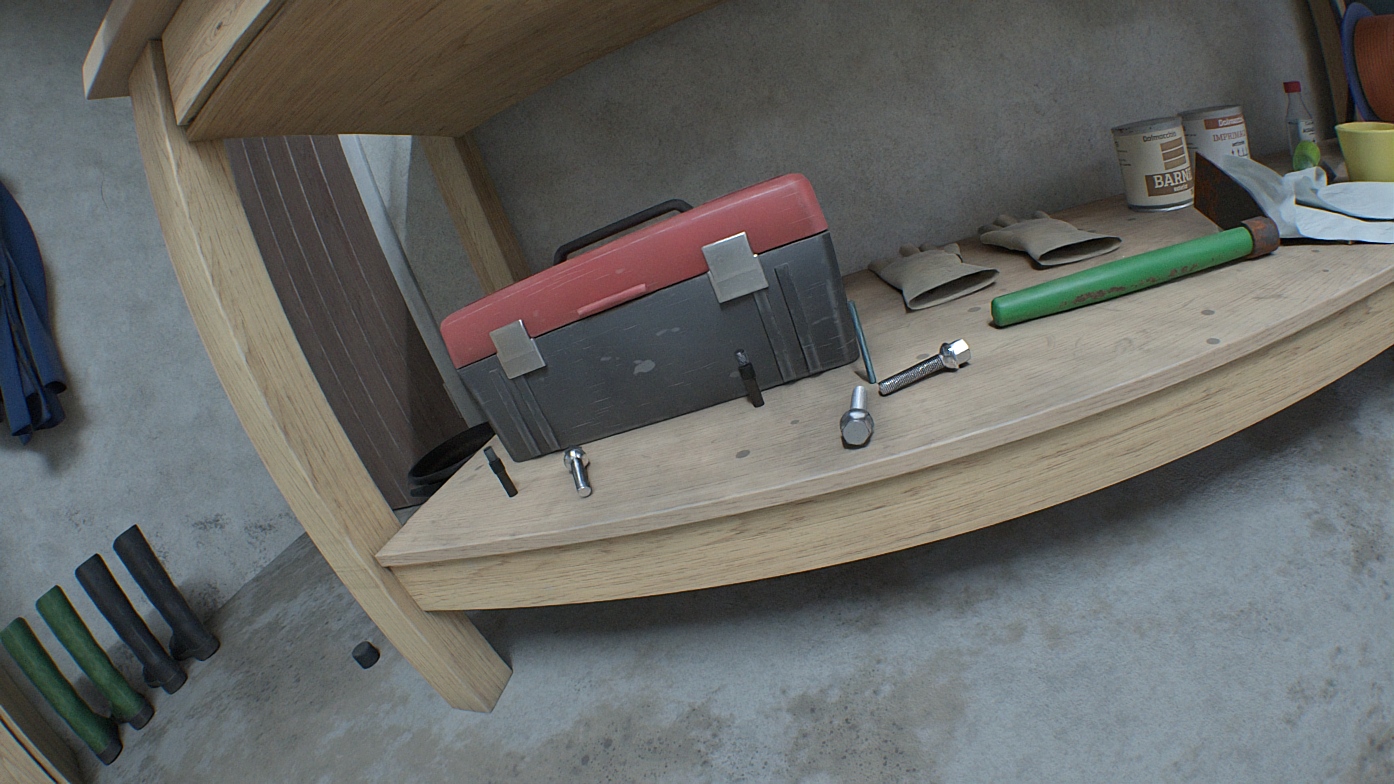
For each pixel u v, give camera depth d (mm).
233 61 276
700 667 481
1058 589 378
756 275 420
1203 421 247
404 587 460
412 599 464
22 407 532
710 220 416
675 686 467
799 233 408
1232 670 205
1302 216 260
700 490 347
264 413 376
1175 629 270
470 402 1069
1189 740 187
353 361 1120
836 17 678
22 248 572
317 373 1166
